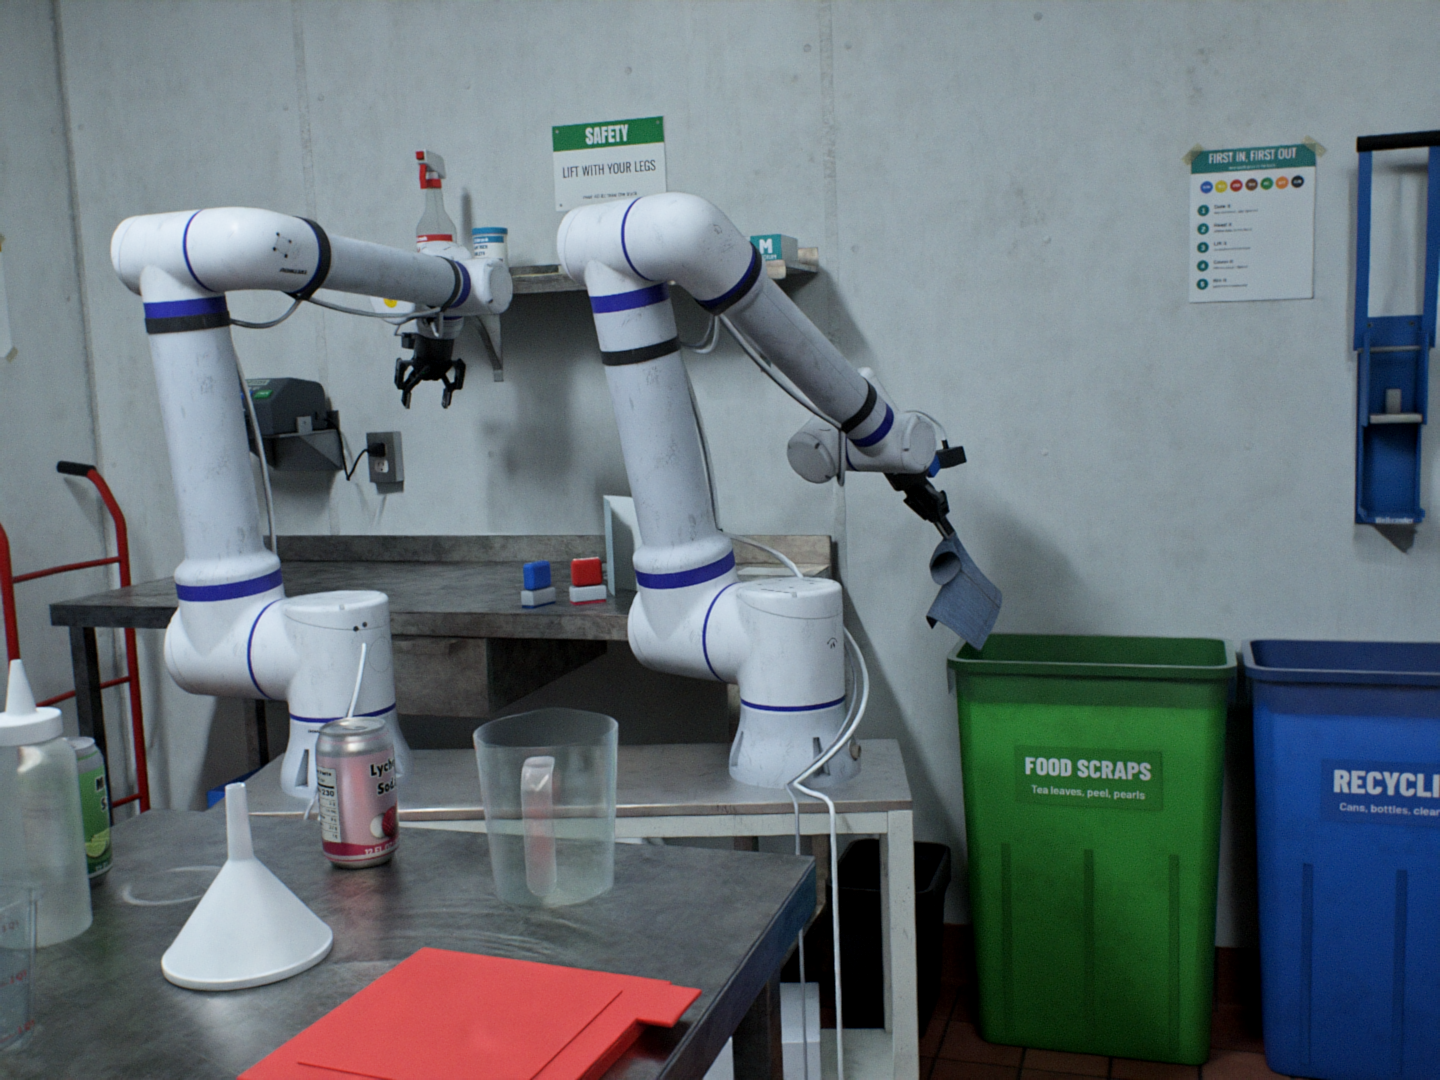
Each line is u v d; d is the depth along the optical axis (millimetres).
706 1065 928
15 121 3248
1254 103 2589
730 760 2117
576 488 3107
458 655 2530
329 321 3242
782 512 2969
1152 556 2750
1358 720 2403
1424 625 2616
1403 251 2546
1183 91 2623
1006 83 2717
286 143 3215
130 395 3438
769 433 2955
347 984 987
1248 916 2783
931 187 2787
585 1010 898
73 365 3418
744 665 2079
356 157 3166
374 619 2105
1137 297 2695
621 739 3153
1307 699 2423
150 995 981
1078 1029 2649
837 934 1962
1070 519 2788
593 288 2048
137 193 3356
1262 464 2666
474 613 2502
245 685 2144
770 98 2861
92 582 3479
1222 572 2714
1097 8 2650
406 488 3237
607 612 2446
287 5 3169
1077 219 2710
